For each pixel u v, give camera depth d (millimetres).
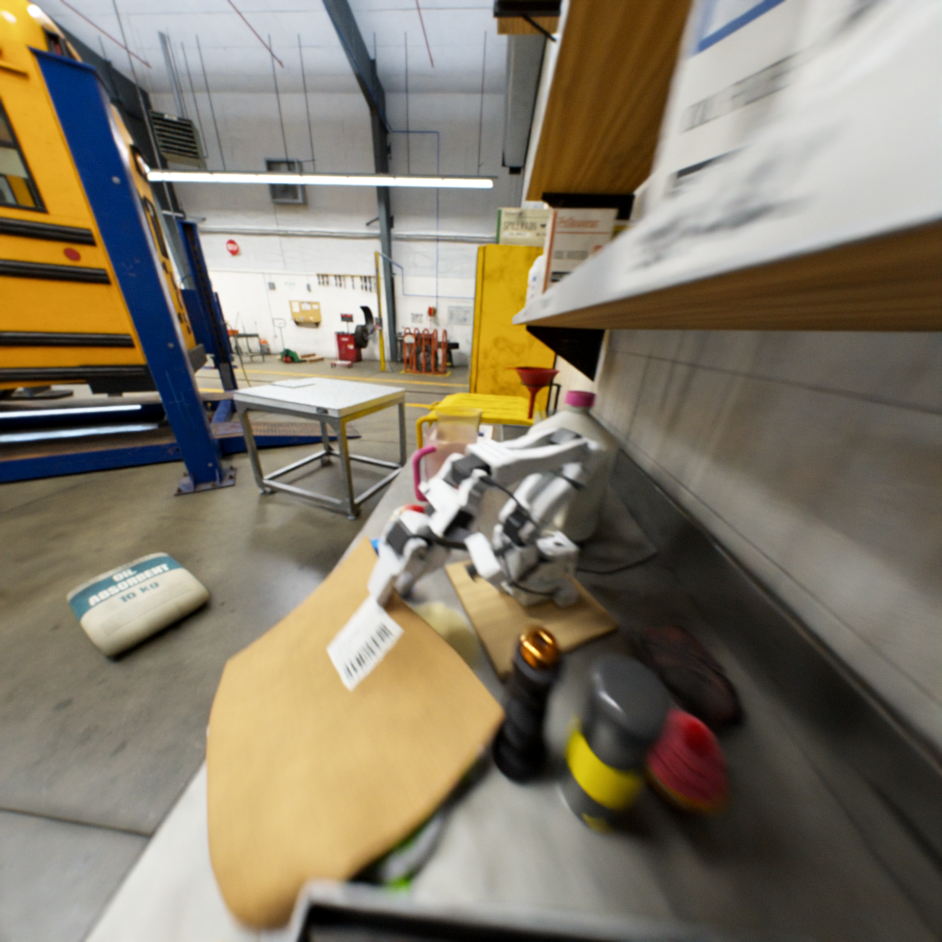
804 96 100
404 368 9421
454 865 226
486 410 1441
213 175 7910
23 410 3350
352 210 9367
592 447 355
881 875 231
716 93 179
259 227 9575
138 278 1868
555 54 437
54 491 2272
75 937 673
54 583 1523
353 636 315
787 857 237
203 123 8834
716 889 222
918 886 216
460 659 291
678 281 86
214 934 196
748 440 427
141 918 200
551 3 1693
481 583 456
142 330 1958
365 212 9352
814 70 98
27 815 830
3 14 1680
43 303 2099
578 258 542
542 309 346
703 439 516
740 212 65
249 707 300
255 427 3254
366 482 2638
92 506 2125
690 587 471
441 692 282
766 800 266
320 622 353
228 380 4815
